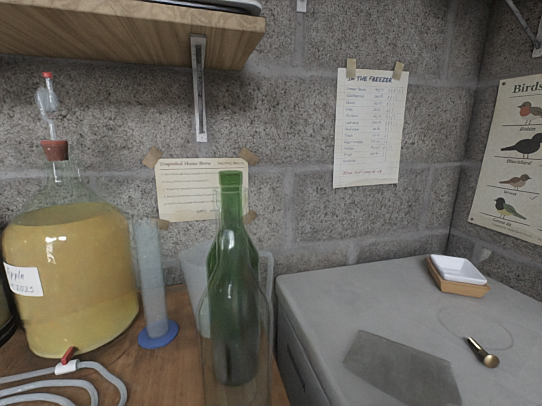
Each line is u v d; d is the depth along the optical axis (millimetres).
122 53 443
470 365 410
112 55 454
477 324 500
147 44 398
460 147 784
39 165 508
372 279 655
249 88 580
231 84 568
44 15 303
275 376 378
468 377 390
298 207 686
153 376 377
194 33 354
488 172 729
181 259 631
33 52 441
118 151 539
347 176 698
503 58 679
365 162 703
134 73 514
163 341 434
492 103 711
